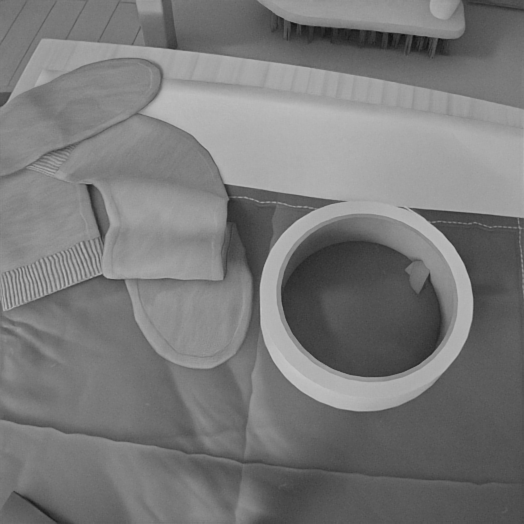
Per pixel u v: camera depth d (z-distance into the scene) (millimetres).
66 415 283
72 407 285
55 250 320
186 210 308
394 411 284
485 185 340
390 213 302
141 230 312
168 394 289
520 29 496
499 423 280
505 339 299
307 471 272
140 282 311
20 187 337
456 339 273
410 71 470
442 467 272
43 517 254
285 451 277
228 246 314
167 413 285
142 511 264
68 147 348
